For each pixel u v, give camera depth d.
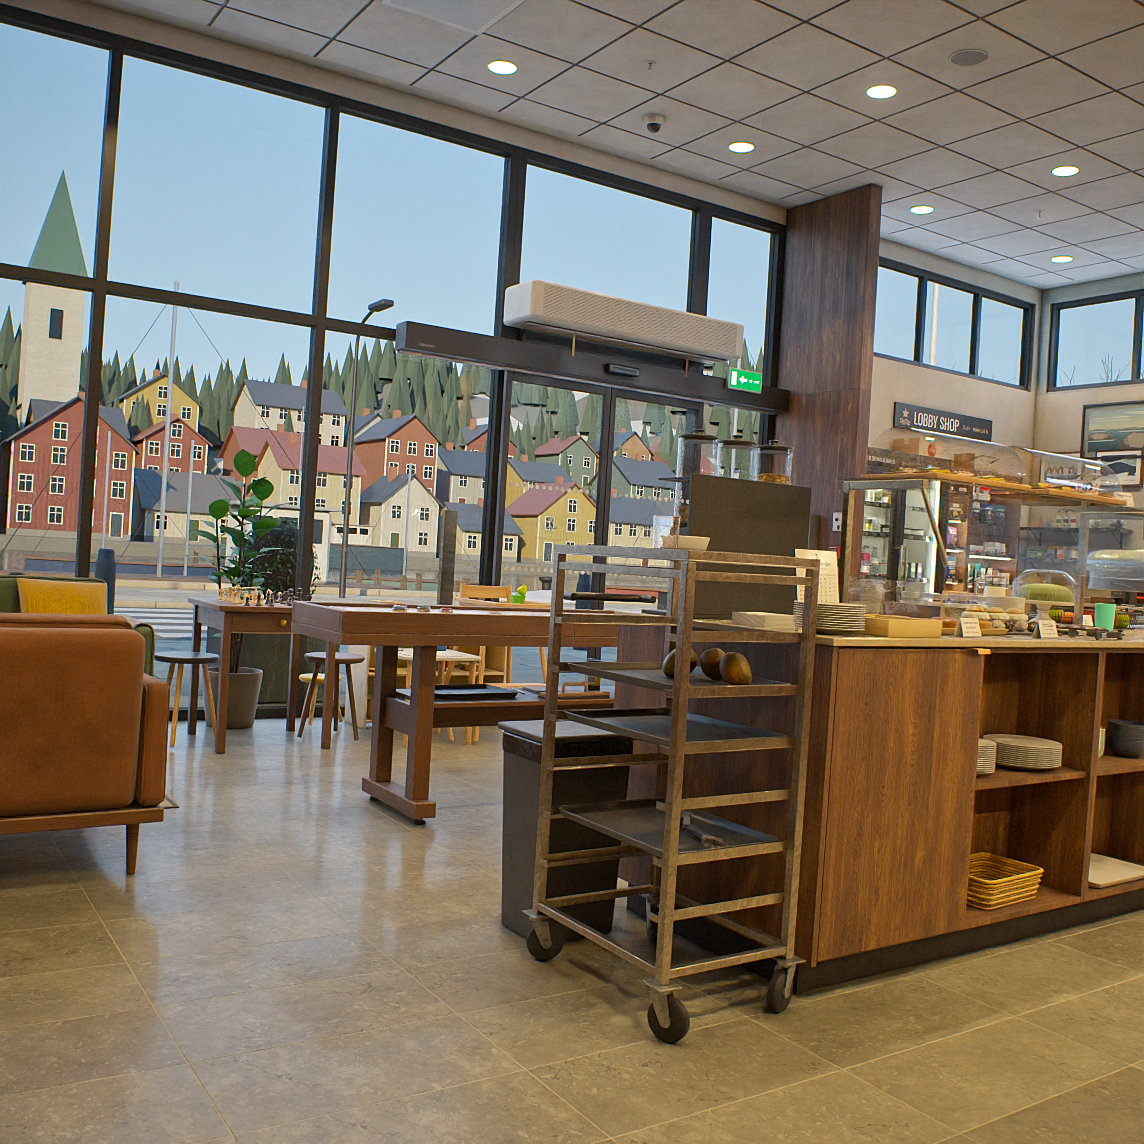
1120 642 3.293
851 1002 2.692
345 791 4.686
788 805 2.732
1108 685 3.794
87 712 3.175
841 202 8.026
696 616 3.132
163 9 5.765
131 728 3.262
